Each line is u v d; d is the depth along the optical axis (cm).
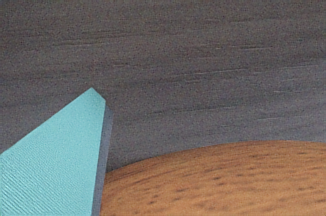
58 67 8.9
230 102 10.4
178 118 10.2
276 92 10.6
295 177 5.6
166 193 5.6
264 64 10.2
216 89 10.1
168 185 5.8
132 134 10.0
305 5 9.8
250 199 5.2
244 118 10.7
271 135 11.1
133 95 9.6
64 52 8.8
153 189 5.8
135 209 5.4
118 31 8.9
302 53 10.3
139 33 9.1
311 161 6.0
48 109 9.3
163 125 10.2
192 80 9.9
